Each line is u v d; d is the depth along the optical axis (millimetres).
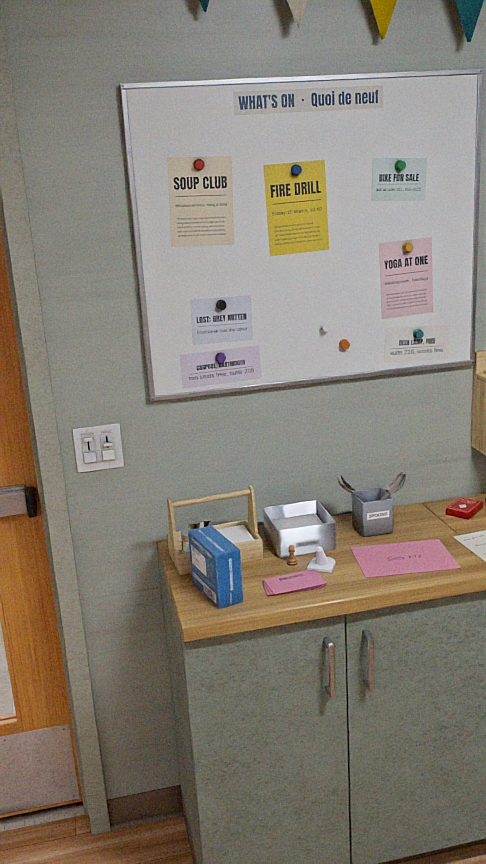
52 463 2029
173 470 2116
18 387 2086
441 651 1939
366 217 2019
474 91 1988
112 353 1996
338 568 1952
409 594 1845
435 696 1973
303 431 2164
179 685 1993
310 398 2142
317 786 1974
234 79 1858
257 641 1822
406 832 2077
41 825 2413
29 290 1901
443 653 1942
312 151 1945
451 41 1959
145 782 2370
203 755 1877
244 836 1969
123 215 1910
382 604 1837
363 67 1932
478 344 2203
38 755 2400
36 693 2343
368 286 2071
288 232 1987
